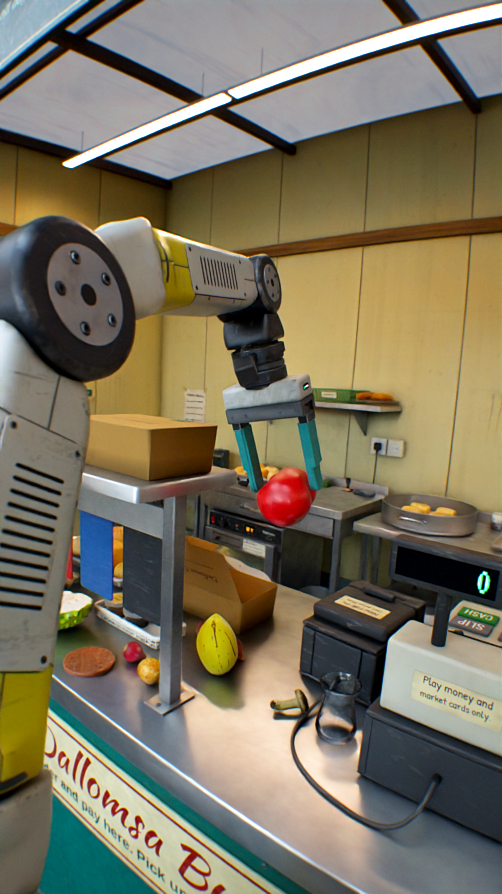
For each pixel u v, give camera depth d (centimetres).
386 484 269.9
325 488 273.4
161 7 162.7
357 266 268.8
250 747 69.7
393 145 248.3
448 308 240.6
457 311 238.0
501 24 156.4
